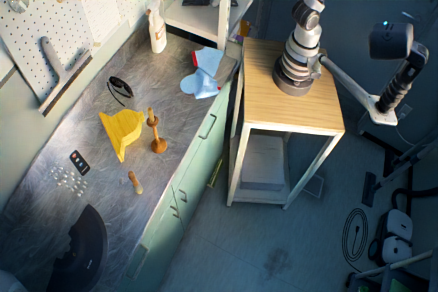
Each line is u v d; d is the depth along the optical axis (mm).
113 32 916
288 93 996
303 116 961
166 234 1139
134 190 831
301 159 1898
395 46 335
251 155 1601
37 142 774
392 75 1570
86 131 918
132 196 821
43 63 662
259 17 1707
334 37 1640
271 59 1087
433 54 1244
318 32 811
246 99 978
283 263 1559
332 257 1583
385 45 346
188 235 1609
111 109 968
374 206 1756
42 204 780
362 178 1855
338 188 1808
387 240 1457
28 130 719
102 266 702
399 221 1487
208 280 1492
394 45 335
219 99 1171
